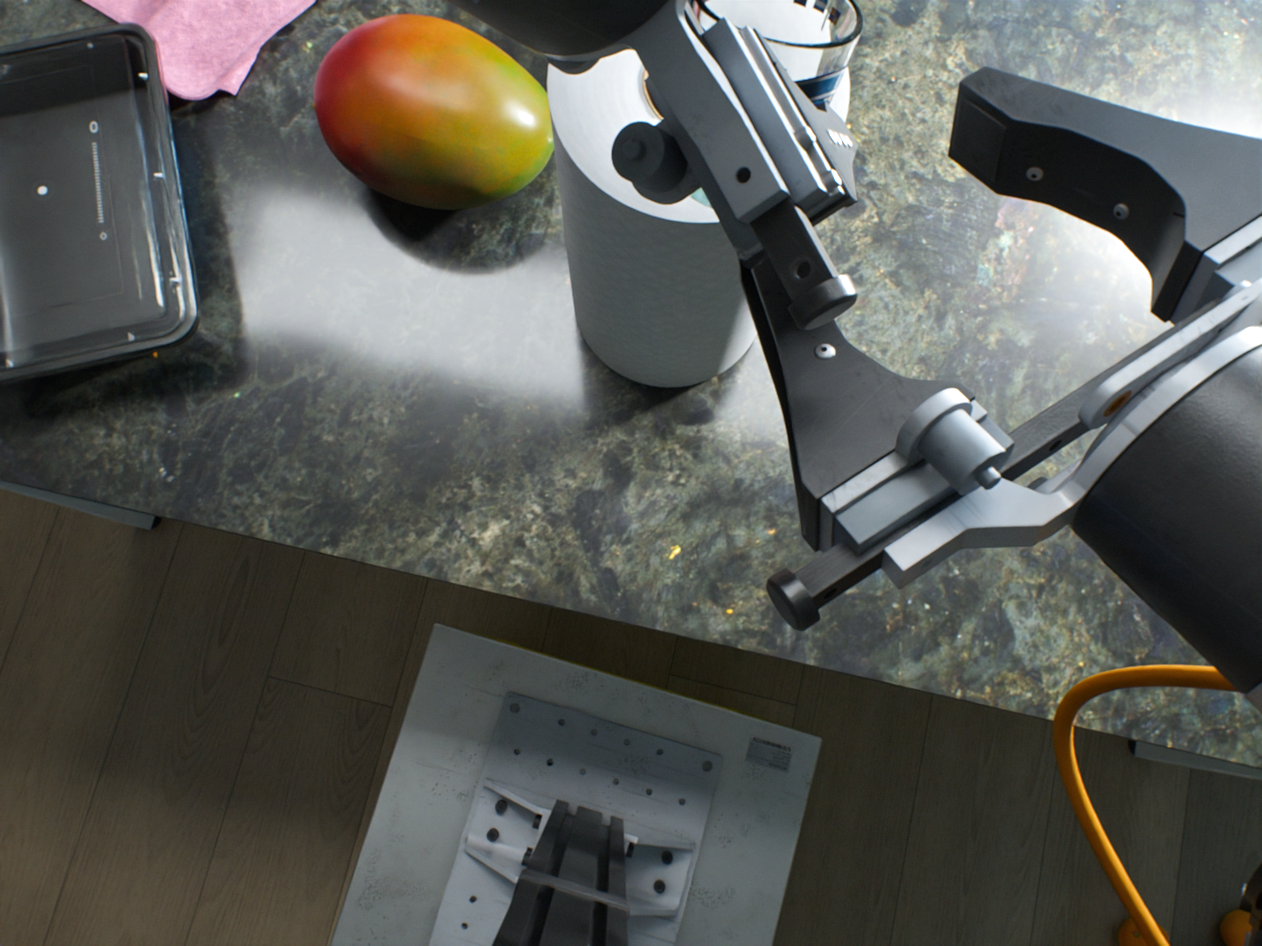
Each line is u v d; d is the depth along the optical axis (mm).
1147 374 187
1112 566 200
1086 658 572
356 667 1322
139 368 605
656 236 396
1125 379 185
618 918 498
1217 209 216
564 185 425
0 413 599
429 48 542
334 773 1294
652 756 836
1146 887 1270
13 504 1364
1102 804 1291
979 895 1267
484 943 806
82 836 1277
